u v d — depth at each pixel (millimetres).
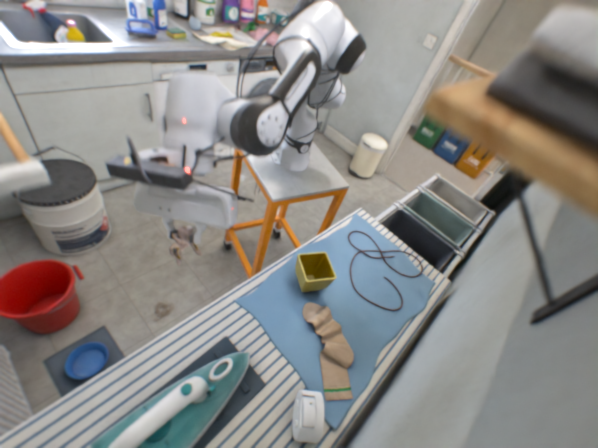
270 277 819
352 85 2828
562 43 221
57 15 1535
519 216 1050
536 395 253
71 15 1572
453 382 422
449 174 3435
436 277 995
